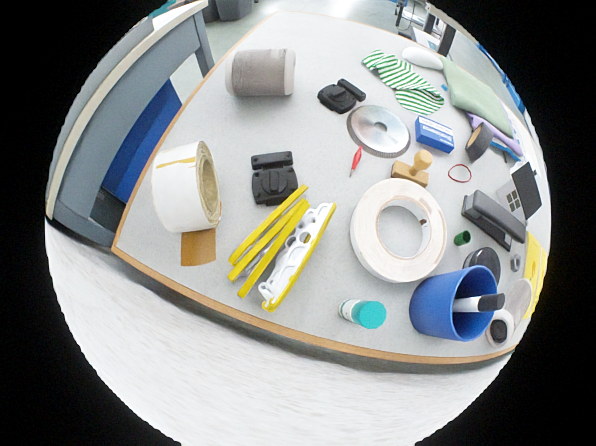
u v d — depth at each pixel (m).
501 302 0.145
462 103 0.366
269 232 0.287
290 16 0.487
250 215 0.317
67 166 0.199
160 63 0.328
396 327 0.276
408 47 0.417
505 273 0.292
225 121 0.363
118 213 0.660
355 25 0.478
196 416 0.074
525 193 0.247
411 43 0.468
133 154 0.429
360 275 0.296
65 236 0.226
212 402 0.098
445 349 0.262
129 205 0.320
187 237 0.307
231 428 0.076
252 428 0.083
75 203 0.246
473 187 0.337
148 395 0.068
